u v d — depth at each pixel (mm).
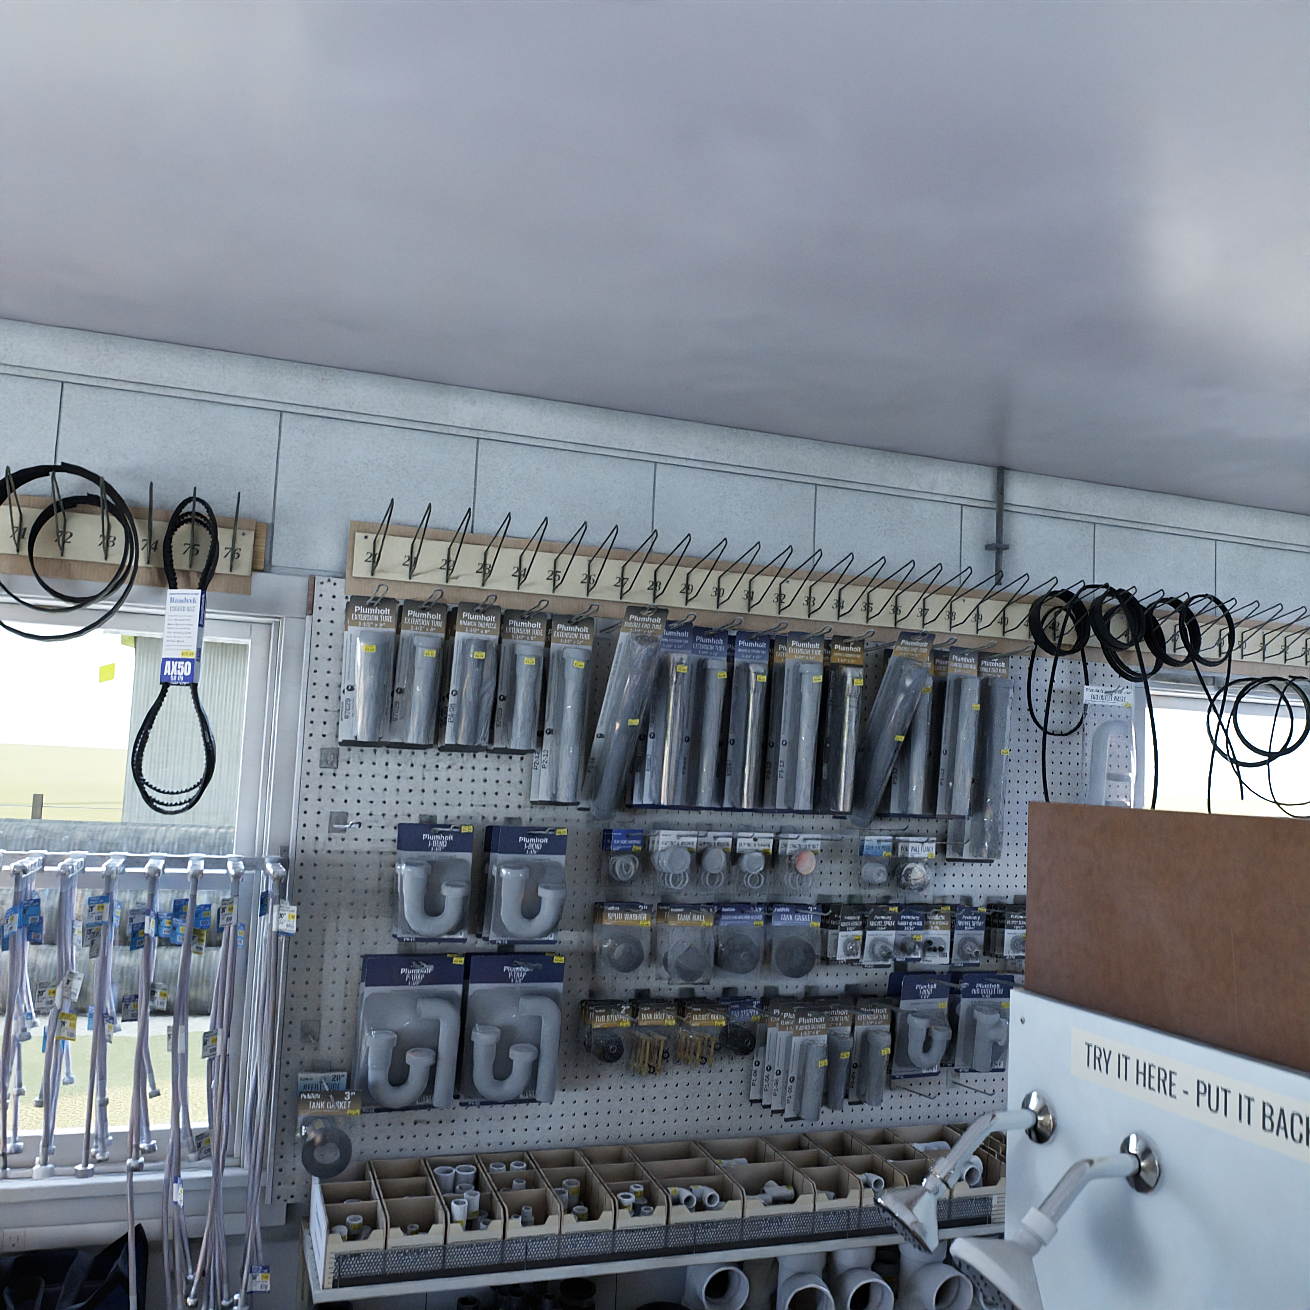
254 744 2504
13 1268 2188
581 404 2695
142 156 1645
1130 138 1483
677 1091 2630
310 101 1487
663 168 1615
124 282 2099
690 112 1474
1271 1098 1067
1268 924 1110
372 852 2444
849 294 2009
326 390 2503
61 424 2340
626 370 2449
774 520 2853
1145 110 1420
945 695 2810
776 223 1762
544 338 2286
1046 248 1801
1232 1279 1092
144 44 1379
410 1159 2414
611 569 2650
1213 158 1520
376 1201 2214
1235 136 1466
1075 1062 1308
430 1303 2464
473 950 2500
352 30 1336
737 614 2755
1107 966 1302
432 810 2491
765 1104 2629
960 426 2726
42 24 1348
